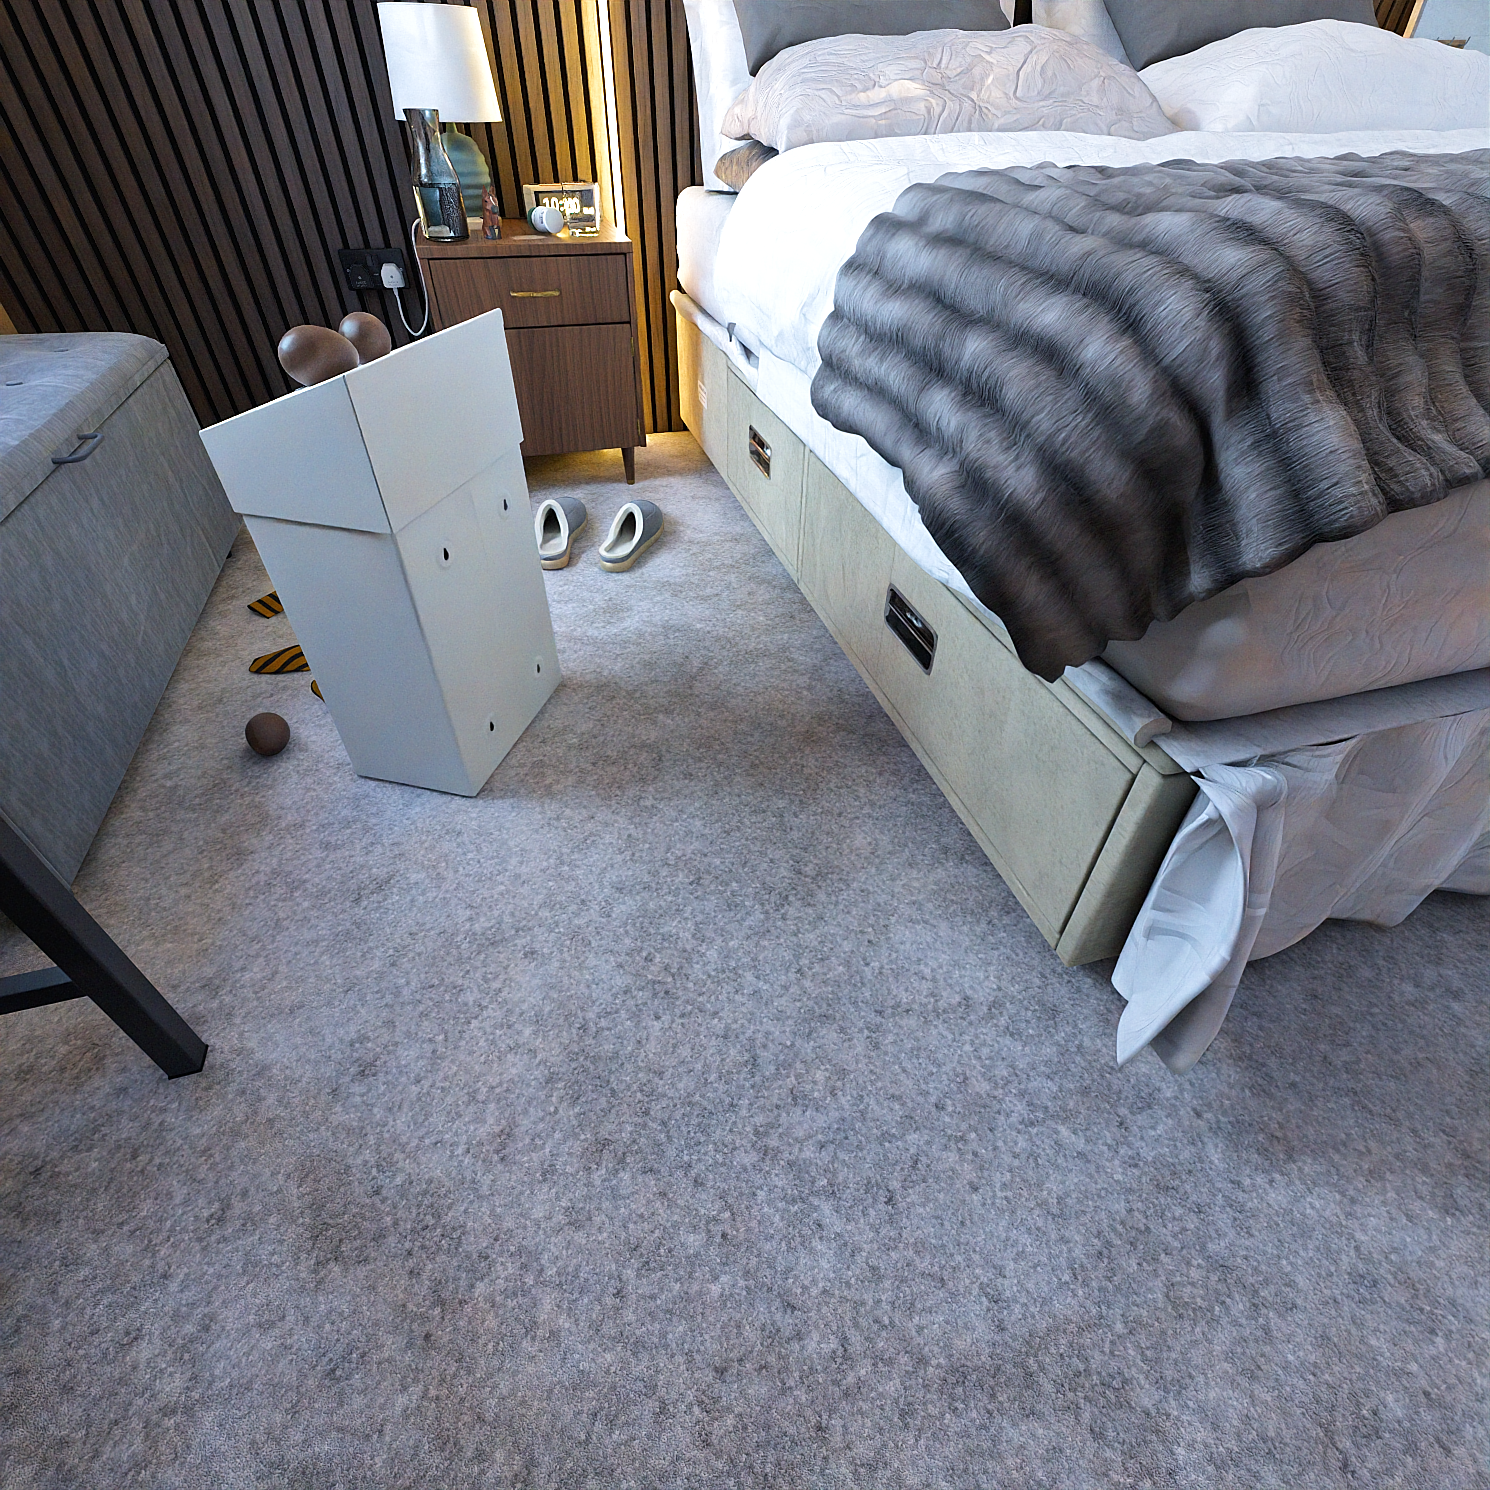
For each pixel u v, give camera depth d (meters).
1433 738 0.714
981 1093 0.816
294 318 1.935
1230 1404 0.630
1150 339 0.536
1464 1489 0.598
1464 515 0.575
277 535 0.911
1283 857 0.794
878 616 1.194
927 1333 0.660
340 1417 0.618
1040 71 1.415
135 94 1.634
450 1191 0.740
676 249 2.080
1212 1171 0.762
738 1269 0.693
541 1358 0.645
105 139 1.661
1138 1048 0.732
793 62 1.425
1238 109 1.524
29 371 1.230
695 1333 0.658
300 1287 0.682
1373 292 0.518
